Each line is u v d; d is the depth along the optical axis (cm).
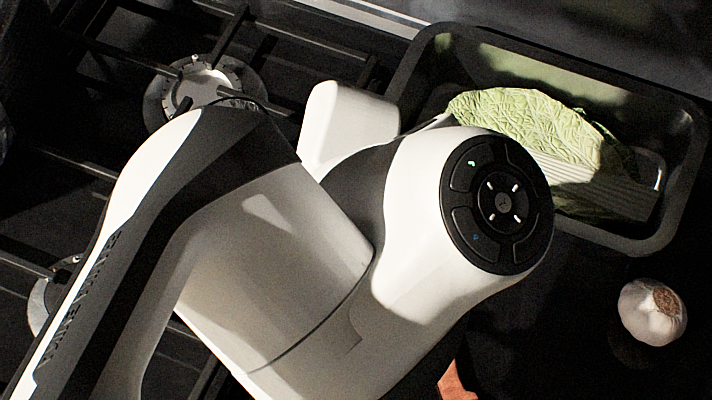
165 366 98.1
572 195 103.8
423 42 106.4
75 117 110.1
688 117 102.3
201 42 114.0
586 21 103.5
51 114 110.3
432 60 108.7
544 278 102.1
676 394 96.8
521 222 58.6
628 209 102.9
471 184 57.5
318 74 111.9
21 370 50.4
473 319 100.4
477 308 100.9
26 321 100.2
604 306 100.7
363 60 109.4
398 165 60.7
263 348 57.9
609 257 101.0
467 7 108.6
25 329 99.9
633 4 99.4
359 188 63.8
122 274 50.7
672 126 104.3
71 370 46.7
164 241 52.9
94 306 49.5
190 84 109.9
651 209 102.9
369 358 58.1
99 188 106.4
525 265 58.6
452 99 108.1
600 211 102.8
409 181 59.0
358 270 59.0
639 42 102.9
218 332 58.4
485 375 98.0
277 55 113.1
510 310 100.7
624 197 103.7
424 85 109.1
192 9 115.9
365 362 58.1
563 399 96.8
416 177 58.6
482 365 98.4
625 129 107.1
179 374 97.7
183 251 53.5
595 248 100.5
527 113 107.1
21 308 100.9
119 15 115.8
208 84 109.9
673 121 103.9
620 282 101.8
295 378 58.1
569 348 99.0
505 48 105.9
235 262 56.4
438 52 108.4
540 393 97.1
